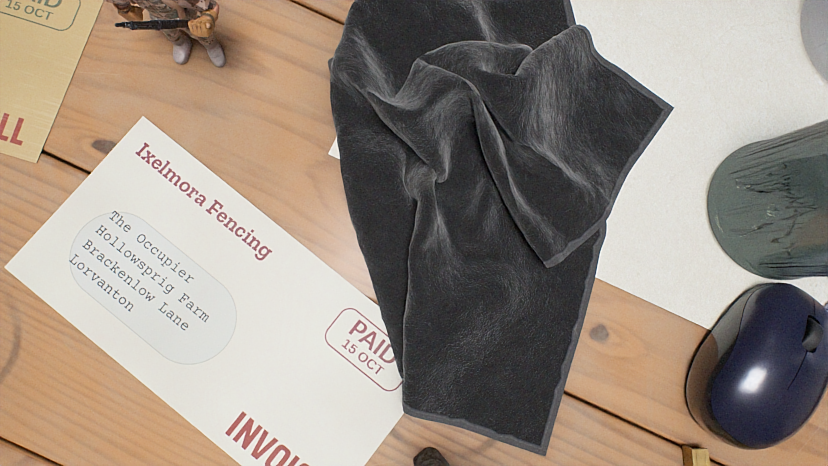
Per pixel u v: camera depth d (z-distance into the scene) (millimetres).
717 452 285
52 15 294
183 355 274
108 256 279
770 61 316
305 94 298
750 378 258
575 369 286
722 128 308
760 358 259
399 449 276
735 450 285
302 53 301
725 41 316
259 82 297
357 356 279
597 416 284
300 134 295
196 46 298
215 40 284
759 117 310
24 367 271
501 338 279
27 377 270
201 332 276
